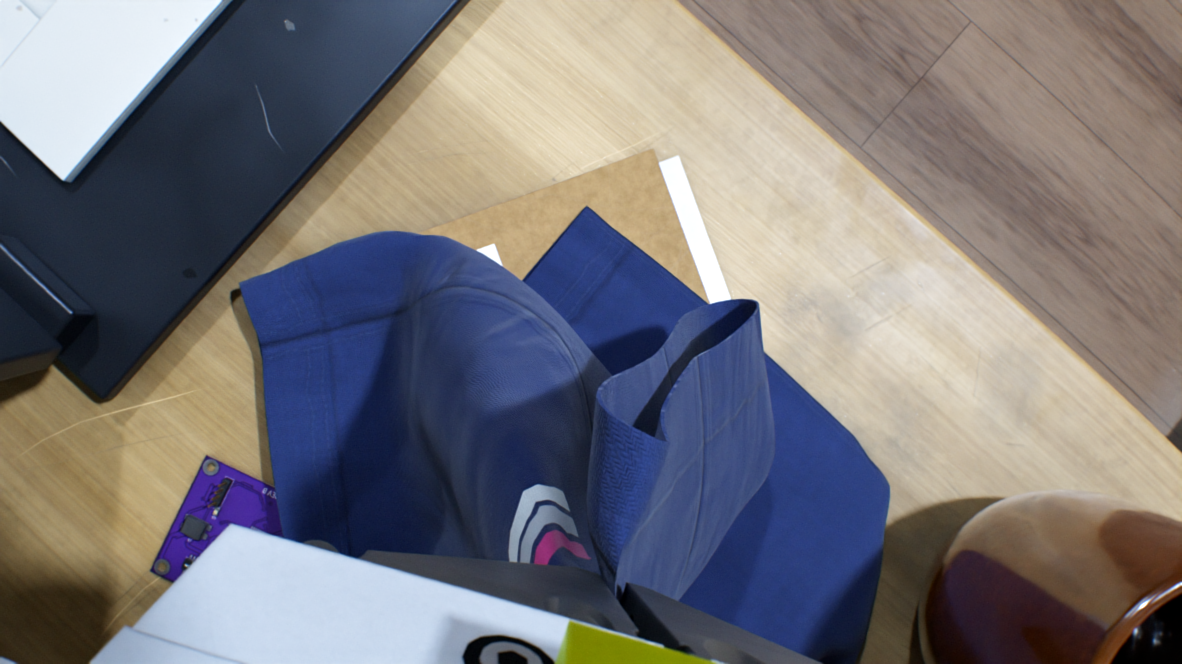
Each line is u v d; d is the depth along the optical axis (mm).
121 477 328
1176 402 1246
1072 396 334
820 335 333
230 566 81
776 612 311
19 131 308
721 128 333
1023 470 334
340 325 325
